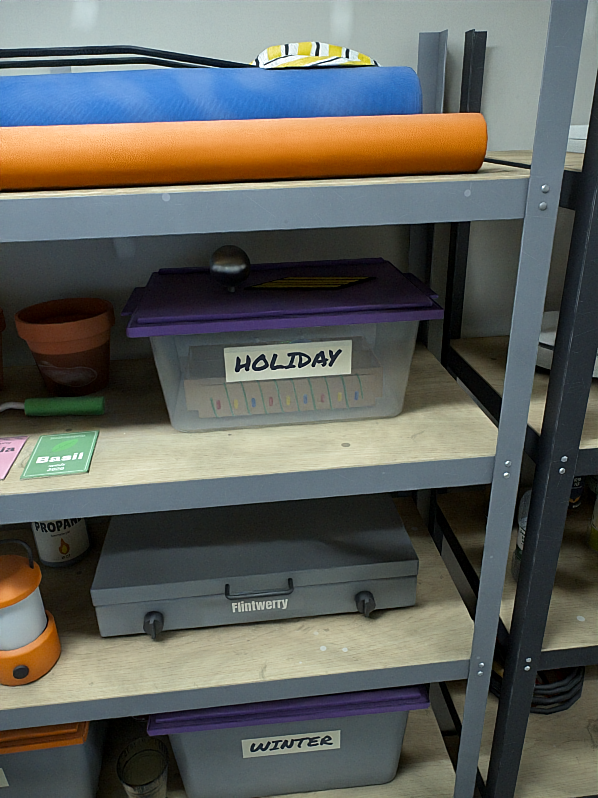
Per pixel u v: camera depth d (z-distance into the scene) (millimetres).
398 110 734
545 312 1143
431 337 1216
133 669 933
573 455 796
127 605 959
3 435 872
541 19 1004
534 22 1005
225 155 625
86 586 1103
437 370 1047
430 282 1107
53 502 747
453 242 1096
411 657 939
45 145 604
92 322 938
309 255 1123
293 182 643
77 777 1050
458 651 947
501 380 1001
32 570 893
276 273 992
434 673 941
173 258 1100
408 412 903
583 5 582
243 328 769
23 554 1191
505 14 996
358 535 1043
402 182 636
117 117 700
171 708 913
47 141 604
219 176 641
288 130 629
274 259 1120
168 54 739
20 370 1101
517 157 893
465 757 1028
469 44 965
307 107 721
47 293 1101
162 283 954
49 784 1041
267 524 1079
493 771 1079
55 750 1002
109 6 934
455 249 1088
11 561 891
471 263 1162
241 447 821
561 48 596
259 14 959
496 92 1043
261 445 824
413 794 1124
